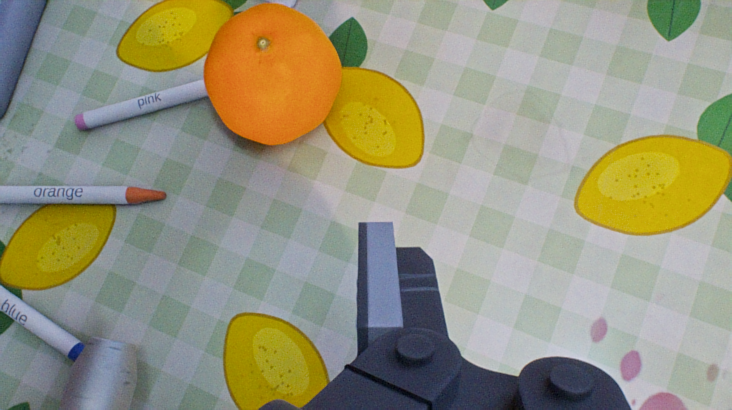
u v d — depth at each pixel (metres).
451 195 0.280
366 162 0.291
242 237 0.292
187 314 0.287
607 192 0.269
